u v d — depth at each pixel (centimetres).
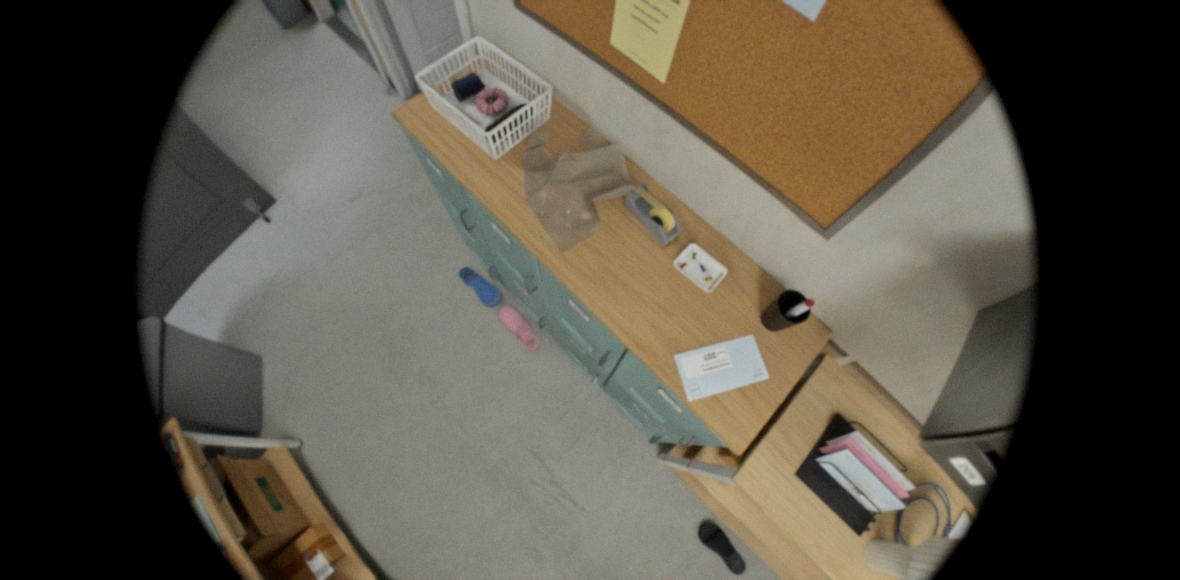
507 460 164.7
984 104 37.8
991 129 39.0
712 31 59.8
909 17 37.9
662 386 88.6
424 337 182.6
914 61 41.0
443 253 198.4
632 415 154.4
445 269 195.3
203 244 180.9
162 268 164.8
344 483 158.0
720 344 86.2
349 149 220.8
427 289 191.2
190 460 91.9
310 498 141.9
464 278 192.1
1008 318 46.7
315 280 190.9
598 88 93.8
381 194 210.0
